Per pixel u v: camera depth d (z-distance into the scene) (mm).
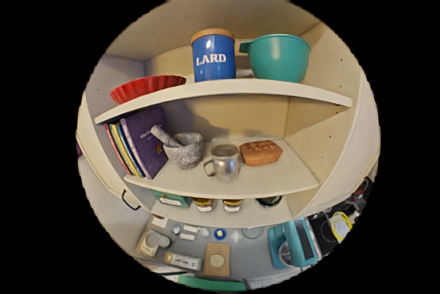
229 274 325
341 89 123
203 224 321
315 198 225
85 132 158
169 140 263
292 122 368
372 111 92
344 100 104
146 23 98
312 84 216
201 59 170
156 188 235
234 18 154
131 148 202
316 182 209
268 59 156
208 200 328
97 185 291
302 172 255
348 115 118
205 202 321
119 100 150
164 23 125
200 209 348
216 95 384
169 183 249
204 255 460
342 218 446
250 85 116
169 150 245
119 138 186
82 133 162
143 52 224
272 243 491
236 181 257
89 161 238
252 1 88
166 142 259
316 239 413
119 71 193
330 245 301
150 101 127
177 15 112
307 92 111
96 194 263
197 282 420
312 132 250
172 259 357
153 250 394
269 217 330
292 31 171
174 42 237
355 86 85
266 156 288
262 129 443
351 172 187
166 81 190
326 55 128
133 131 195
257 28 196
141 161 220
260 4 94
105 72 138
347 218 408
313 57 174
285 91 115
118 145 202
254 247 510
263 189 225
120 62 182
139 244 403
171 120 438
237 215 357
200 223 324
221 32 141
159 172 288
